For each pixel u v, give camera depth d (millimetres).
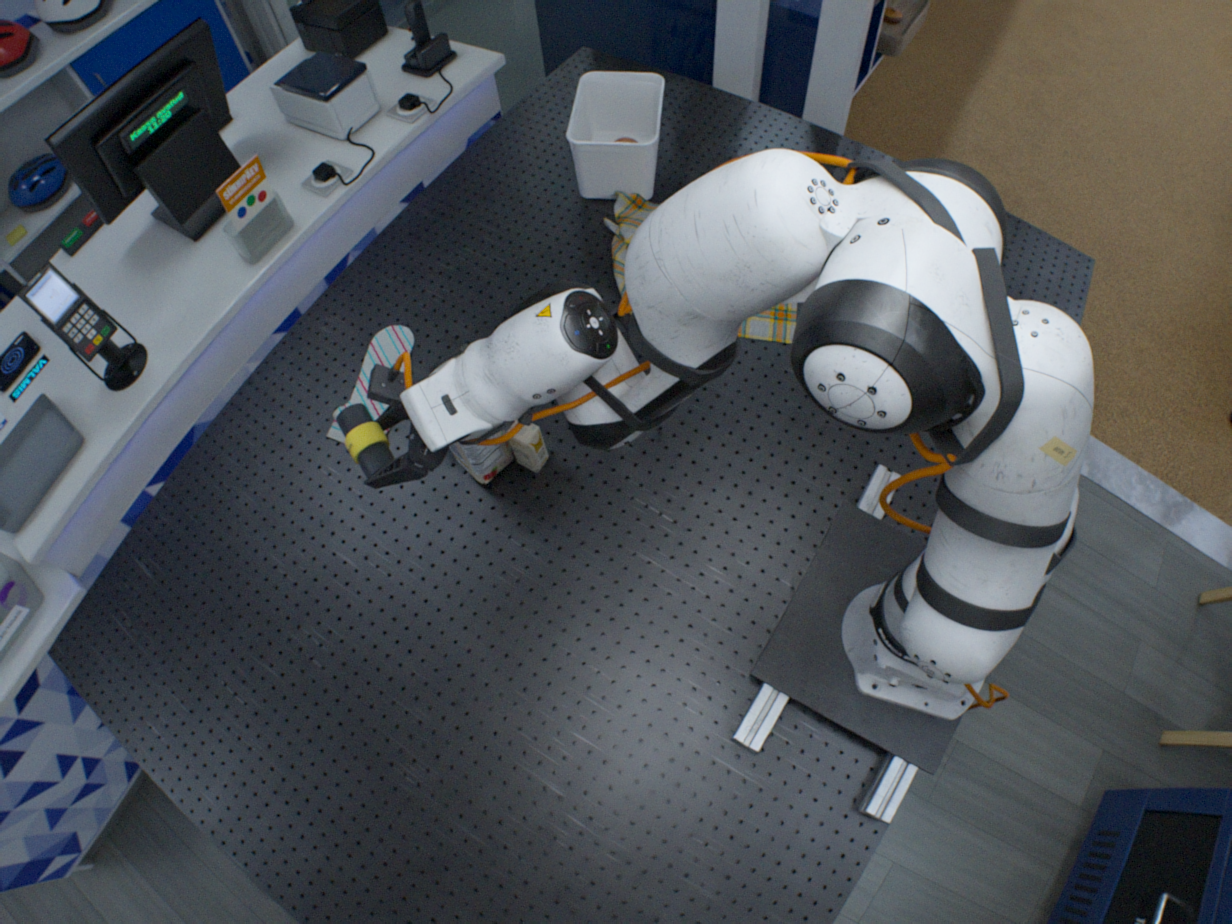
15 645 1077
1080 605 1765
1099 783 1552
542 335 609
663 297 509
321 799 898
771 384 1144
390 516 1076
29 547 1002
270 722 945
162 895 1520
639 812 884
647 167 1242
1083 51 2910
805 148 1382
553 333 606
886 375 368
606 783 902
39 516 1026
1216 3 3134
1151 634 1708
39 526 1018
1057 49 2907
